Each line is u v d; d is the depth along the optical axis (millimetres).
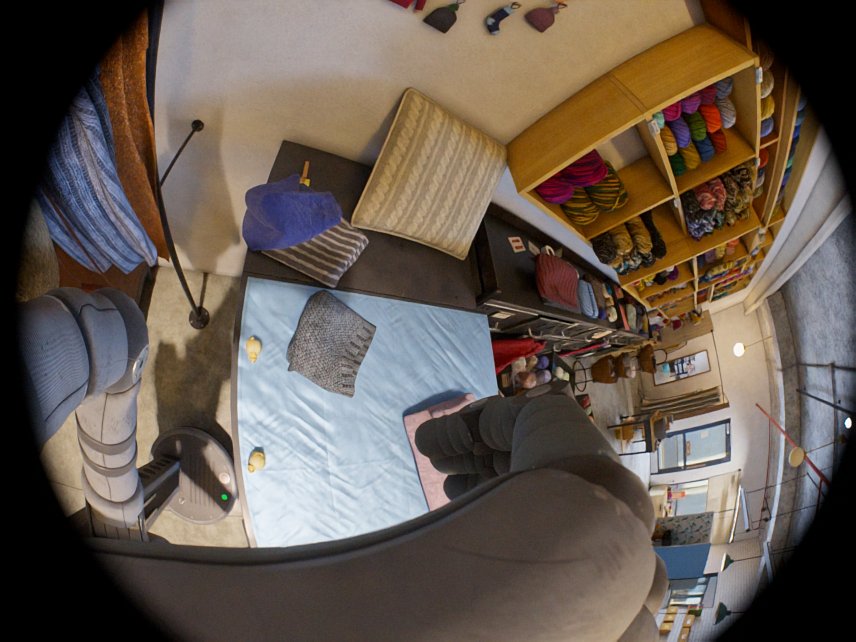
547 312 1094
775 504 1089
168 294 972
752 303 2903
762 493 2040
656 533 2140
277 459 397
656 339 3990
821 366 775
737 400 3432
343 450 481
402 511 502
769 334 2627
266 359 446
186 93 324
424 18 350
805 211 604
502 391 1687
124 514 88
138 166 170
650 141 527
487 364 803
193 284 1083
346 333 549
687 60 253
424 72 492
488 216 1040
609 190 702
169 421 818
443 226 728
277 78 416
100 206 111
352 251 595
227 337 1152
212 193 693
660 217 986
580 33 353
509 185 917
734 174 488
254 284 468
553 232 1233
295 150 606
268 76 401
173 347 938
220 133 497
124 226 158
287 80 432
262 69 375
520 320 1157
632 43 333
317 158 646
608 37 341
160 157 453
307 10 271
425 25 368
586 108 512
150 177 219
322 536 384
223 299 1184
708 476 3516
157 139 390
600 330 1601
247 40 282
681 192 630
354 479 471
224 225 866
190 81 299
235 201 768
